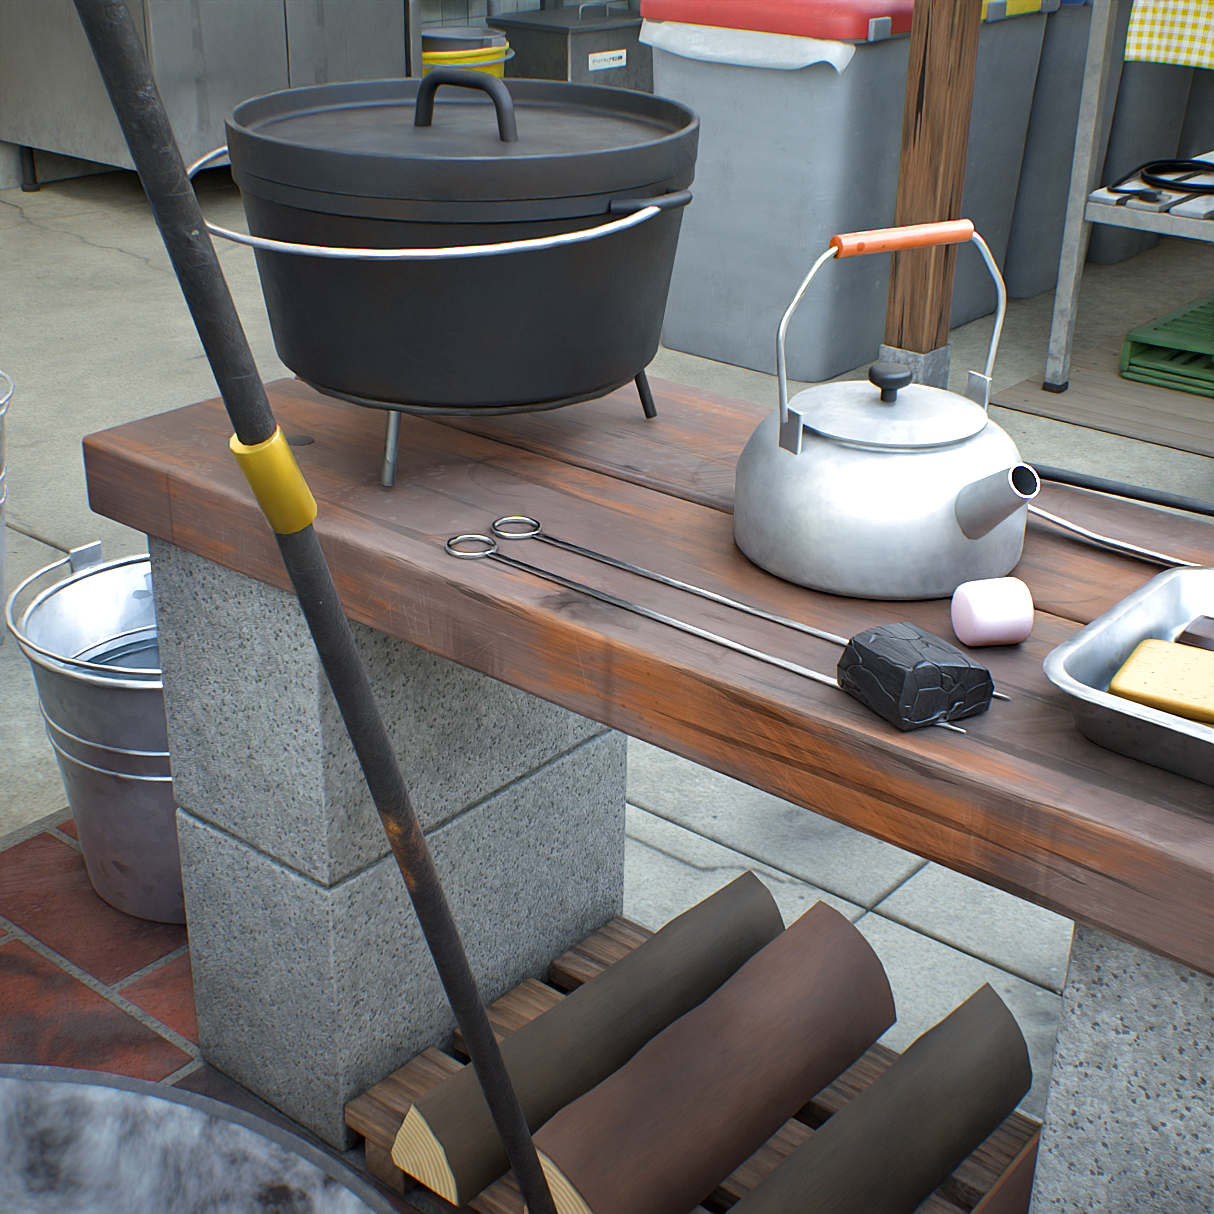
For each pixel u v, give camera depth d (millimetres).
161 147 485
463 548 893
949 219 2487
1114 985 708
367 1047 1129
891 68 2564
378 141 958
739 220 2667
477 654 868
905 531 822
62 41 3550
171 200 494
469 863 1158
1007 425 2538
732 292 2725
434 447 1028
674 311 2813
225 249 3406
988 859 705
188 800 1125
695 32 2578
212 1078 1211
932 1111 1065
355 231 890
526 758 1174
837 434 840
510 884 1202
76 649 1424
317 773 1023
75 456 2350
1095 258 3424
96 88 3528
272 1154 698
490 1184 1060
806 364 2689
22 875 1430
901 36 2540
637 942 1288
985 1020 1123
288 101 1037
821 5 2451
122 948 1343
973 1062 1102
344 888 1067
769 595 847
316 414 1078
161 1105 720
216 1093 1197
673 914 1417
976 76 2767
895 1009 1208
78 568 1421
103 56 468
